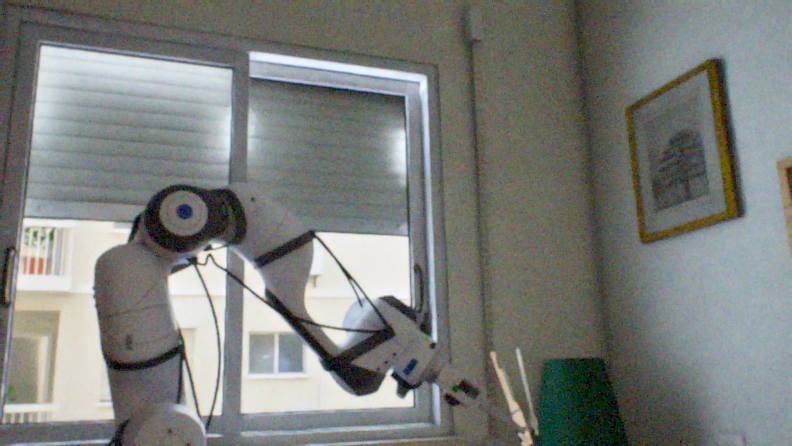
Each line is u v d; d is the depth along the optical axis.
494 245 2.041
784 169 1.512
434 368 1.230
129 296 0.980
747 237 1.619
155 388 1.020
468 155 2.081
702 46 1.787
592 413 1.727
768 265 1.559
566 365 1.789
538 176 2.152
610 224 2.110
